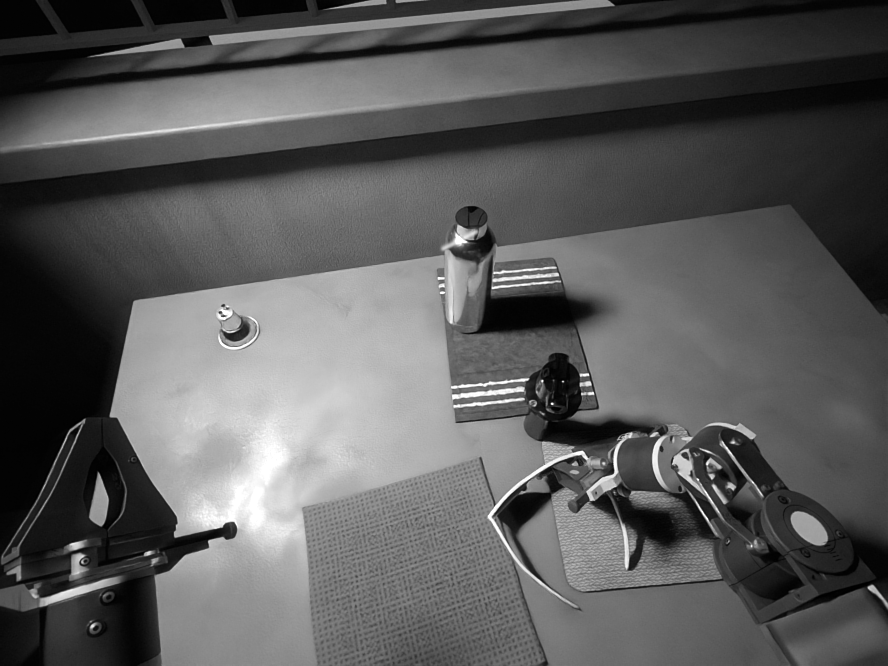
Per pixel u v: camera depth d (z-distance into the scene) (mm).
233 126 684
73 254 846
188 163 740
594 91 747
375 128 729
